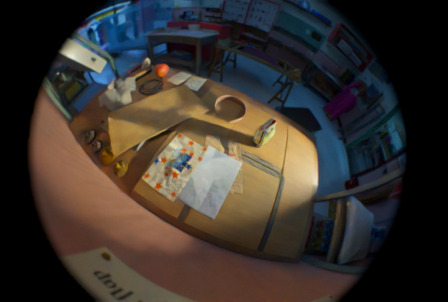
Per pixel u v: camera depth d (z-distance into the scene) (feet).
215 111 1.540
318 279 0.406
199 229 0.989
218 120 1.536
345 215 0.988
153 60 5.514
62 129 0.725
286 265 0.850
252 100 1.921
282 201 1.220
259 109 1.777
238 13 6.169
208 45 5.272
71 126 1.142
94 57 1.180
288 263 0.940
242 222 1.072
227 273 0.482
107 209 0.469
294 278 0.494
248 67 7.533
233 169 1.282
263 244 0.991
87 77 5.218
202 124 1.470
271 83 7.033
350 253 0.526
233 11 6.093
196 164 1.237
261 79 6.987
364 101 4.104
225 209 1.105
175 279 0.280
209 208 1.083
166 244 0.557
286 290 0.323
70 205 0.216
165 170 1.162
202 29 4.099
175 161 1.219
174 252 0.508
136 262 0.260
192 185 1.147
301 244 1.053
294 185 1.328
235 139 1.448
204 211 1.063
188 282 0.293
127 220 0.538
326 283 0.295
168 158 1.219
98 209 0.391
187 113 1.486
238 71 6.909
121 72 5.551
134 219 0.621
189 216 1.025
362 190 0.721
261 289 0.346
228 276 0.447
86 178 0.552
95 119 1.296
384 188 1.609
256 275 0.527
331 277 0.372
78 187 0.372
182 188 1.116
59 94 2.215
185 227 1.015
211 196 1.131
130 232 0.438
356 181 4.096
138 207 0.913
